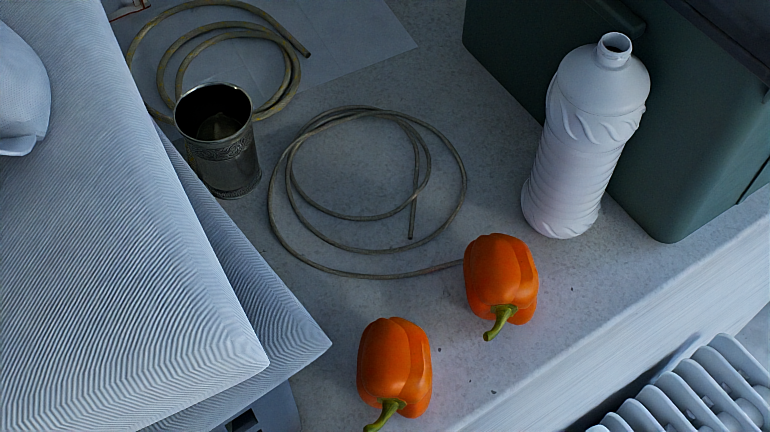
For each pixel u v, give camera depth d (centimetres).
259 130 89.7
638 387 134.9
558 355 74.5
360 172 86.3
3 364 36.8
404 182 85.6
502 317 72.3
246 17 99.8
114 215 41.5
